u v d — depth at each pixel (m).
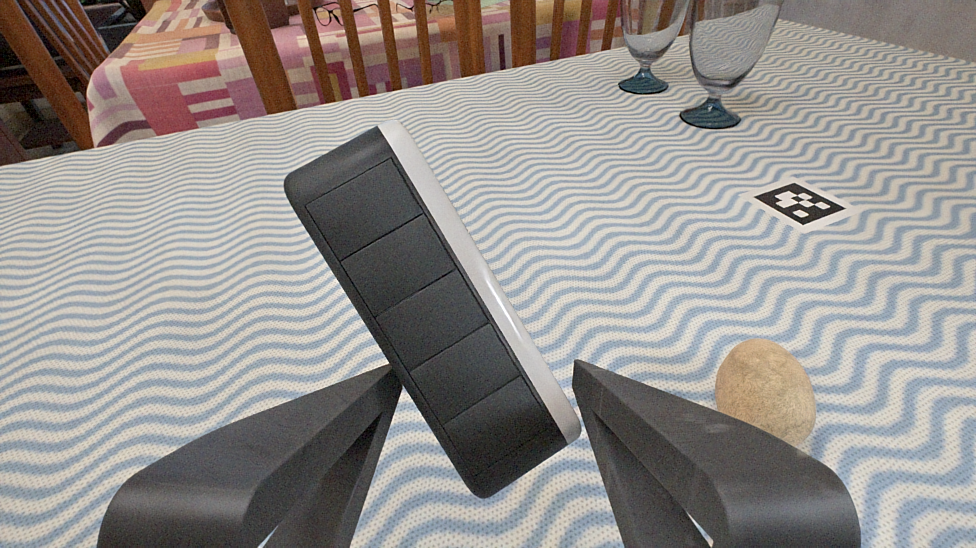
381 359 0.283
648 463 0.091
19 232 0.419
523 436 0.118
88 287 0.353
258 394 0.268
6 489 0.232
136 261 0.375
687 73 0.649
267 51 0.856
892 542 0.194
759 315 0.295
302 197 0.110
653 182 0.427
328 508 0.103
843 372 0.259
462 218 0.398
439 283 0.114
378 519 0.212
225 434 0.083
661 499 0.106
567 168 0.456
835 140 0.471
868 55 0.667
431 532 0.206
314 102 1.167
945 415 0.236
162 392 0.273
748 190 0.408
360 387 0.113
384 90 1.215
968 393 0.245
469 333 0.116
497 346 0.117
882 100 0.542
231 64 1.056
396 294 0.113
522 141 0.509
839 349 0.271
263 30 0.838
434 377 0.114
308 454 0.083
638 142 0.492
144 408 0.265
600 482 0.219
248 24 0.819
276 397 0.266
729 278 0.322
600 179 0.436
